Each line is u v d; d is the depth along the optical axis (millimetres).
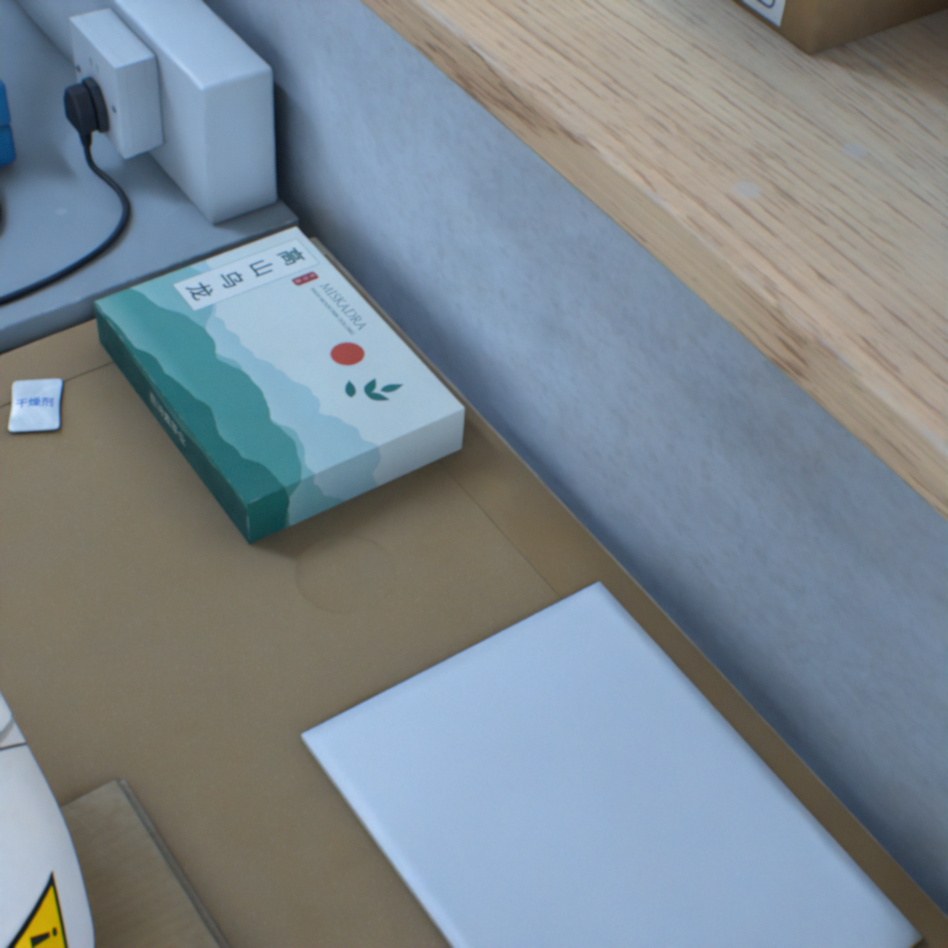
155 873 853
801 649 924
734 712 960
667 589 1030
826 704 924
